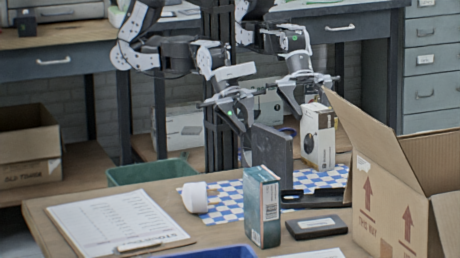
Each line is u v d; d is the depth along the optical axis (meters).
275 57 4.931
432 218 2.070
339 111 2.240
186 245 2.343
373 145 2.162
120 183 4.050
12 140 4.077
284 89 2.764
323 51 5.012
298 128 4.753
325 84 2.798
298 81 2.793
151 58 2.775
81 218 2.464
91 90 4.570
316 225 2.399
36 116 4.405
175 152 4.481
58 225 2.431
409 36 4.684
